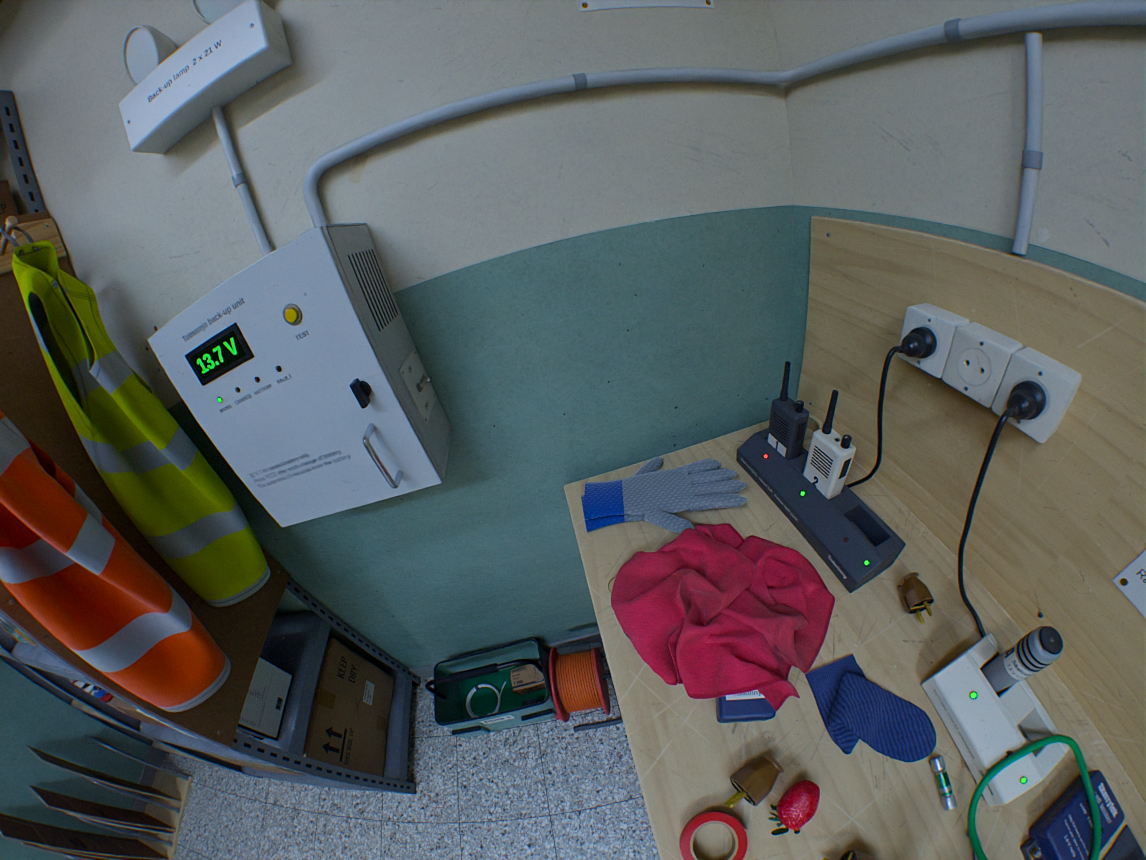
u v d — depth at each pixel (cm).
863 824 14.7
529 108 35.6
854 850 12.6
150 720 44.1
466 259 45.5
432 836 65.9
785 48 30.8
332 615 83.6
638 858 56.3
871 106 25.0
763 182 44.6
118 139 19.6
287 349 33.5
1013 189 14.5
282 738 50.8
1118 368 9.1
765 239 50.0
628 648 37.0
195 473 40.4
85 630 18.1
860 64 22.7
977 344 21.8
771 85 35.6
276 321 31.5
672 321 55.9
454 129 35.5
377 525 68.9
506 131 36.9
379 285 41.1
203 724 33.4
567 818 68.9
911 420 36.1
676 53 32.8
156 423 34.6
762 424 63.1
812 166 39.2
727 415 69.0
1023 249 15.4
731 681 27.6
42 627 14.5
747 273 53.0
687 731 27.8
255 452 39.3
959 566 24.3
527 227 44.6
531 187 41.6
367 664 95.4
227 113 25.4
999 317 20.3
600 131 38.5
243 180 30.5
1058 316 13.9
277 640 74.0
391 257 43.1
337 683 78.9
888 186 28.9
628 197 44.2
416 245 43.0
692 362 60.8
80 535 19.2
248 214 32.9
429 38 27.8
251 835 56.1
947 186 21.4
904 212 28.4
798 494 43.4
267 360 33.5
